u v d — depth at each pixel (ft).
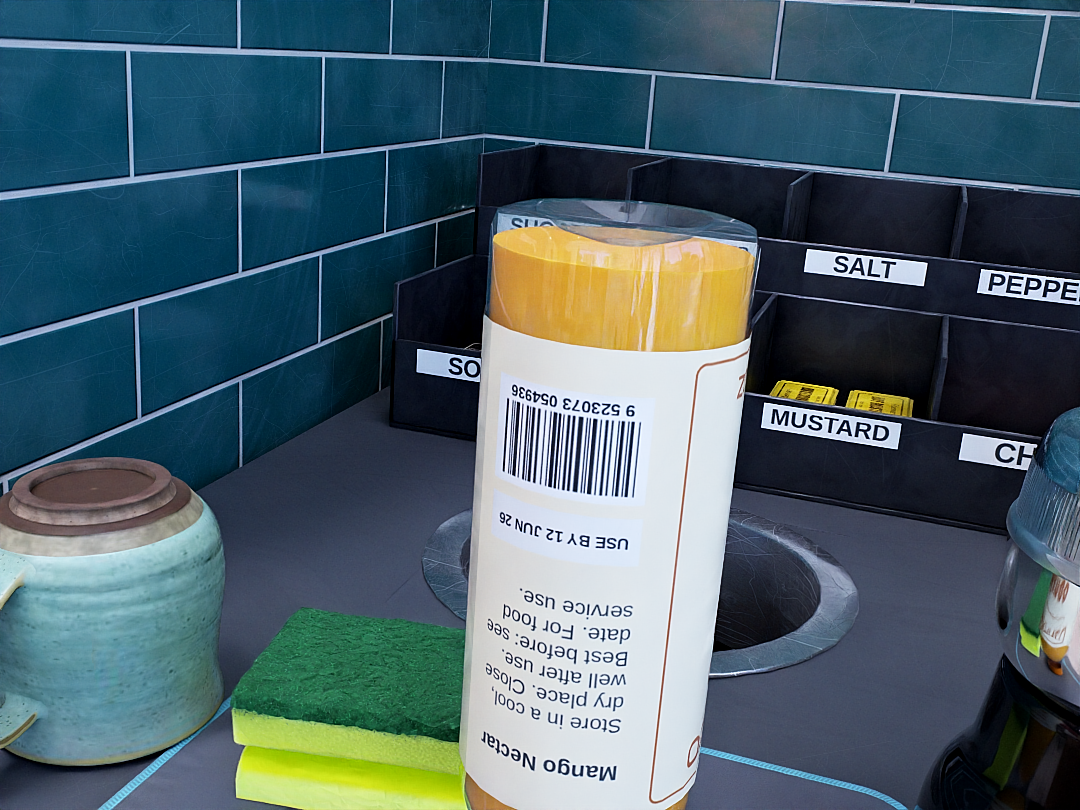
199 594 1.396
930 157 3.117
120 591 1.319
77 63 1.829
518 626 0.951
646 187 2.963
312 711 1.274
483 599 0.981
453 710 1.274
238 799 1.329
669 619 0.944
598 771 0.967
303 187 2.539
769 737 1.540
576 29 3.328
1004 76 3.013
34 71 1.746
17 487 1.387
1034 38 2.970
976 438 2.246
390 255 3.007
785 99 3.196
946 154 3.103
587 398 0.878
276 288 2.498
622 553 0.911
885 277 2.668
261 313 2.457
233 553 1.962
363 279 2.882
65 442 1.939
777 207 3.144
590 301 0.862
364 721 1.268
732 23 3.190
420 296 2.674
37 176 1.785
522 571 0.937
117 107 1.932
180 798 1.323
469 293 2.963
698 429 0.902
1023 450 2.224
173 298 2.158
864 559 2.121
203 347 2.274
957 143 3.088
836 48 3.123
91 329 1.956
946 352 2.280
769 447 2.381
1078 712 1.018
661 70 3.282
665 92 3.293
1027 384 2.618
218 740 1.435
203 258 2.228
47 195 1.811
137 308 2.063
